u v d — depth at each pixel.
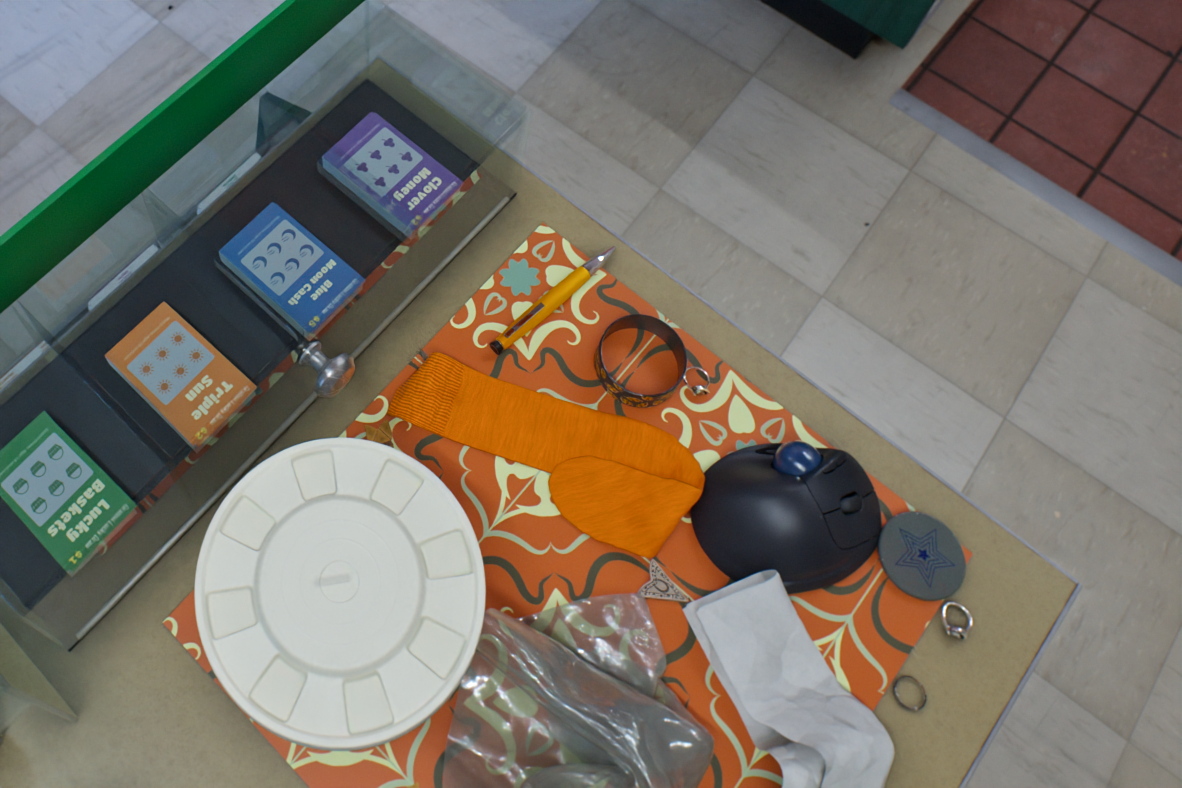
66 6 2.264
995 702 0.767
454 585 0.703
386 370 0.900
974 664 0.779
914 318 1.874
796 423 0.868
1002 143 2.043
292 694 0.678
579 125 2.087
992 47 2.153
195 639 0.799
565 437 0.864
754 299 1.899
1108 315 1.868
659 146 2.059
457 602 0.698
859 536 0.804
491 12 2.228
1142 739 1.549
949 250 1.936
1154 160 2.017
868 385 1.817
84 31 2.230
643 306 0.921
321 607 0.695
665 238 1.962
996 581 0.807
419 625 0.693
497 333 0.912
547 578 0.814
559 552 0.823
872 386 1.816
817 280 1.914
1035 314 1.872
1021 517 1.705
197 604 0.699
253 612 0.703
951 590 0.797
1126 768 1.532
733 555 0.802
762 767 0.749
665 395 0.862
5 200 2.036
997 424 1.779
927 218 1.969
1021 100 2.090
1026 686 1.587
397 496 0.738
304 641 0.685
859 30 2.091
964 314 1.875
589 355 0.901
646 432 0.865
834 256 1.936
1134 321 1.861
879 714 0.765
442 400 0.873
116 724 0.774
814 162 2.033
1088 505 1.712
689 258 1.941
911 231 1.957
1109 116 2.067
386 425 0.874
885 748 0.723
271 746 0.765
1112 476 1.733
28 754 0.766
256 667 0.682
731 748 0.755
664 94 2.117
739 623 0.776
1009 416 1.785
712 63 2.151
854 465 0.827
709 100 2.108
